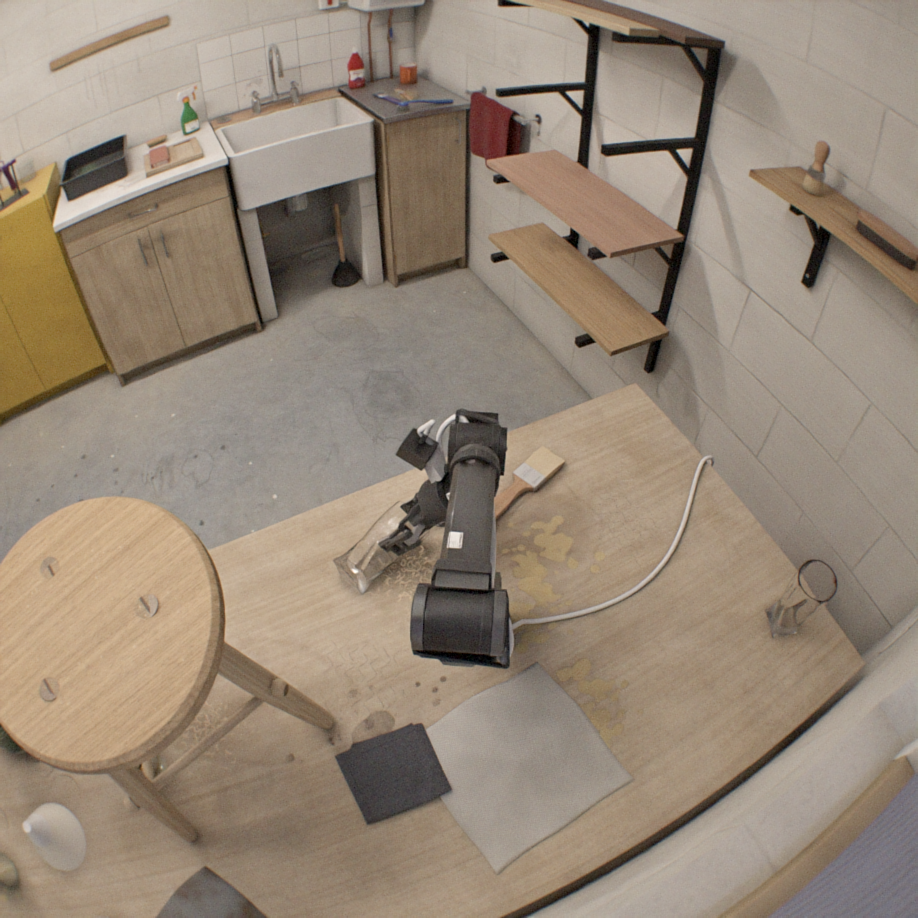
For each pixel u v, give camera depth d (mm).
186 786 779
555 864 723
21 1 1318
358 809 777
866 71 826
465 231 2916
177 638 491
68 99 1890
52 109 1876
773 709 850
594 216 1599
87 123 2038
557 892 832
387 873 716
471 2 1962
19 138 1871
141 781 576
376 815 764
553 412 2423
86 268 2047
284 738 842
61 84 1812
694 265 1647
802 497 1572
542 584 1009
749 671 896
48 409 2473
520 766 820
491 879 711
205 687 474
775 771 663
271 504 2155
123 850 692
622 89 1554
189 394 2503
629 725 854
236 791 782
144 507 577
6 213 1778
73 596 510
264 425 2386
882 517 1300
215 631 501
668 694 882
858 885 287
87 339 2393
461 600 564
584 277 1913
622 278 1987
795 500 1603
